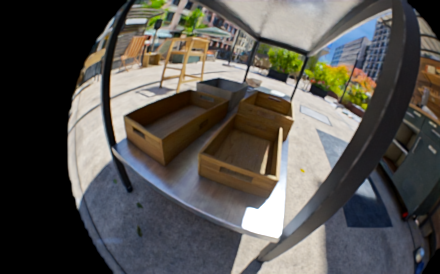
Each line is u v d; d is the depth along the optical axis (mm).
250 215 306
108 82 172
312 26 554
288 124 621
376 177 1256
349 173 161
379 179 1241
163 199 468
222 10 534
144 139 296
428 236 442
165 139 294
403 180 855
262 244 471
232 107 755
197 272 289
